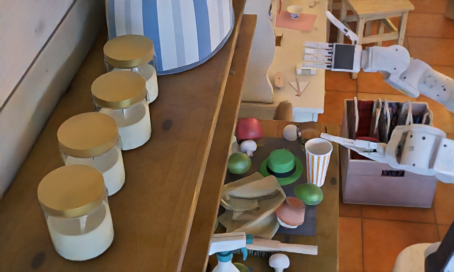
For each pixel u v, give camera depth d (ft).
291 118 8.287
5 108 2.580
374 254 8.874
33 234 2.417
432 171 4.378
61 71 3.138
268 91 8.501
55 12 3.018
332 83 12.150
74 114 3.003
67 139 2.403
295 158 6.027
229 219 5.434
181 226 2.429
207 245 3.545
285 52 9.629
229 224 5.404
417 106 10.166
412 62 5.944
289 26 10.231
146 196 2.561
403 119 9.452
